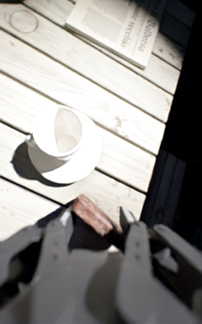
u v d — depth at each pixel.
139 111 0.218
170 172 0.508
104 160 0.189
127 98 0.218
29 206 0.158
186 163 0.549
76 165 0.174
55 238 0.059
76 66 0.209
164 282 0.866
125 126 0.207
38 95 0.187
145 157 0.204
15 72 0.186
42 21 0.212
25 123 0.176
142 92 0.227
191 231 0.880
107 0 0.242
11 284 0.058
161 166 0.505
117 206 0.181
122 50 0.226
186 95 0.655
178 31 0.278
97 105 0.204
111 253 0.059
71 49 0.213
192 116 1.193
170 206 0.481
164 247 0.076
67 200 0.169
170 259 0.078
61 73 0.201
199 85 0.641
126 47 0.229
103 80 0.215
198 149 1.137
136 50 0.232
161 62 0.250
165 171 0.505
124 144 0.201
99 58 0.222
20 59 0.192
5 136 0.168
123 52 0.225
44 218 0.159
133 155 0.201
